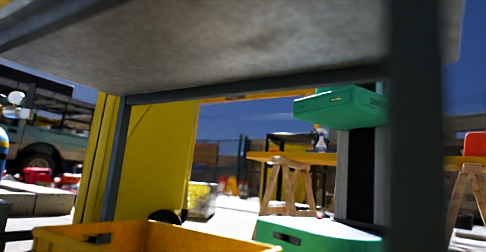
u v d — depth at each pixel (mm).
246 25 633
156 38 733
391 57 231
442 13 218
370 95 1047
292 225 1052
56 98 7553
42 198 2356
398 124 219
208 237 869
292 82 870
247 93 968
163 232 960
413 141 212
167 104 1833
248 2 552
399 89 223
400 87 223
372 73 751
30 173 5148
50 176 5245
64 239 646
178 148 1797
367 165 1253
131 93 1261
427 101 212
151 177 1753
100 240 1198
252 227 2831
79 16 581
